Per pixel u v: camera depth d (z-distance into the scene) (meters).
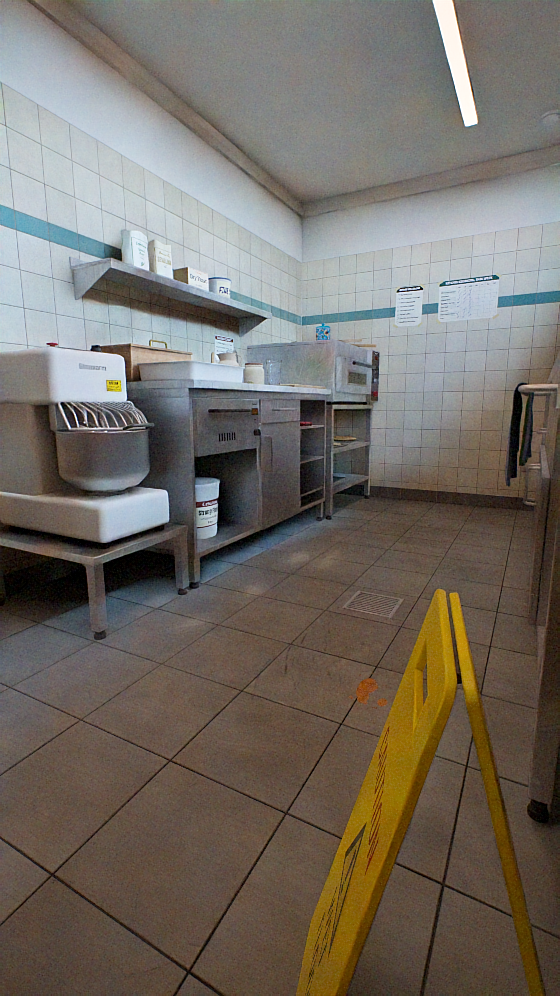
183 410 1.927
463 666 0.374
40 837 0.879
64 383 1.651
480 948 0.697
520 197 3.270
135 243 2.226
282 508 2.668
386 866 0.373
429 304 3.662
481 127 2.923
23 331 1.959
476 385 3.597
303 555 2.525
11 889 0.785
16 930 0.723
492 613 1.817
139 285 2.415
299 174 3.510
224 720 1.204
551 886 0.787
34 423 1.733
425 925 0.728
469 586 2.087
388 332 3.844
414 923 0.731
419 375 3.784
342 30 2.163
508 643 1.587
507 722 1.193
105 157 2.241
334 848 0.855
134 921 0.735
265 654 1.522
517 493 3.584
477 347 3.551
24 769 1.044
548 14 2.078
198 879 0.800
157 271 2.378
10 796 0.972
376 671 1.424
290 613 1.822
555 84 2.532
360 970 0.670
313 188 3.737
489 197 3.357
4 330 1.890
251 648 1.560
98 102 2.182
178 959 0.685
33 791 0.984
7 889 0.785
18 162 1.883
